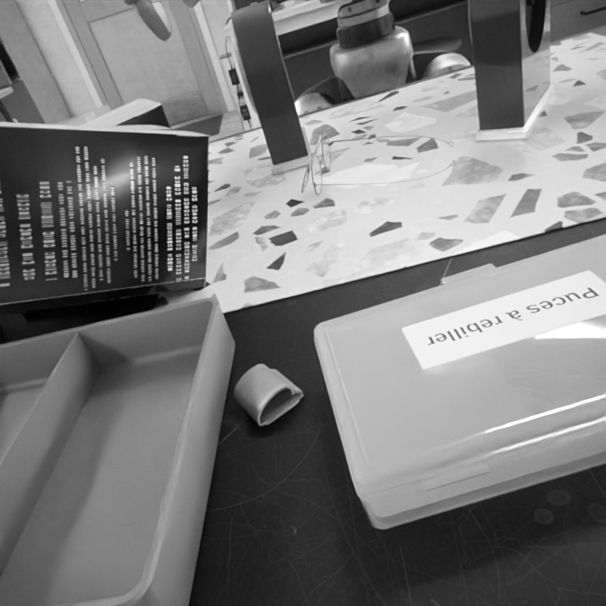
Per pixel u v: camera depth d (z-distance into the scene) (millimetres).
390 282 335
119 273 347
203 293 384
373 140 553
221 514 227
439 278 324
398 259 351
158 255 360
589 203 344
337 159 536
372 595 183
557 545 180
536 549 181
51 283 324
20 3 3807
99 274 340
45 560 228
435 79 676
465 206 385
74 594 211
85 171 316
